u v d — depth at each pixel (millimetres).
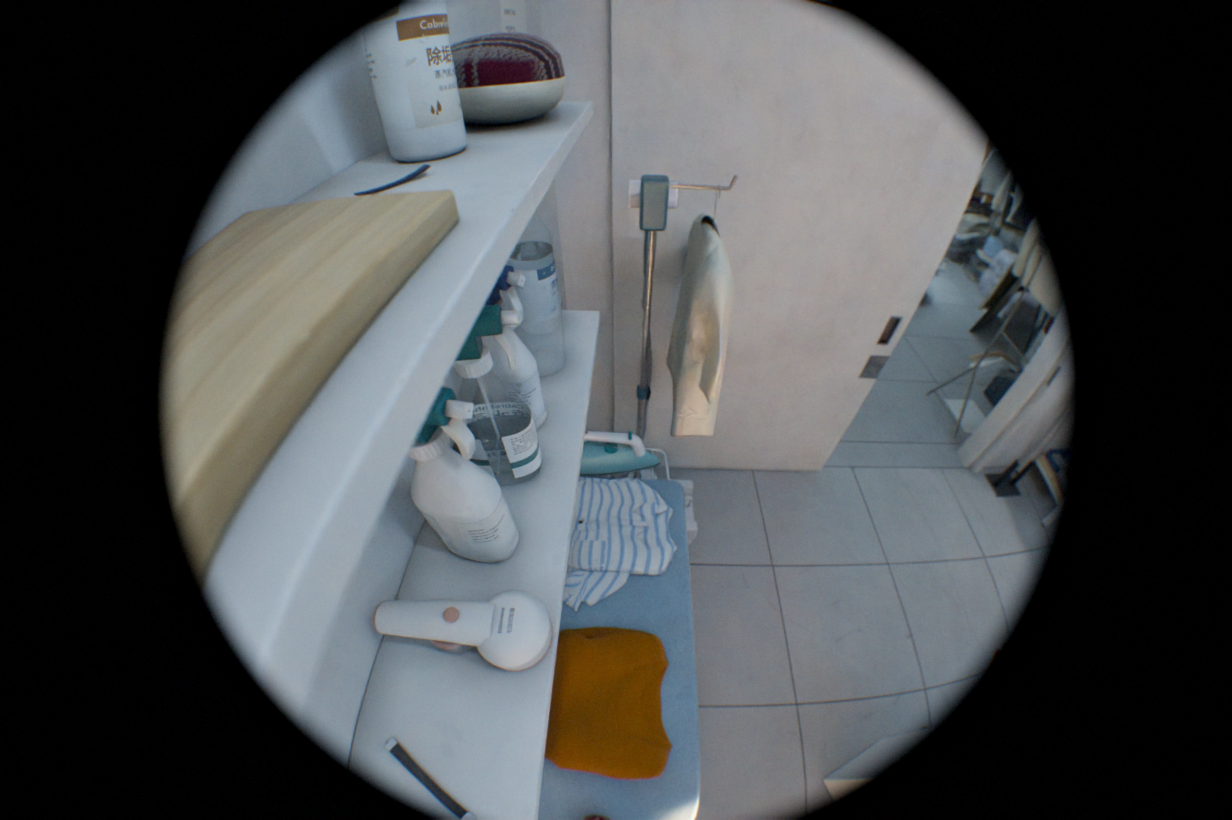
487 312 366
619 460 1171
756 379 1730
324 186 278
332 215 175
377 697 349
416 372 125
